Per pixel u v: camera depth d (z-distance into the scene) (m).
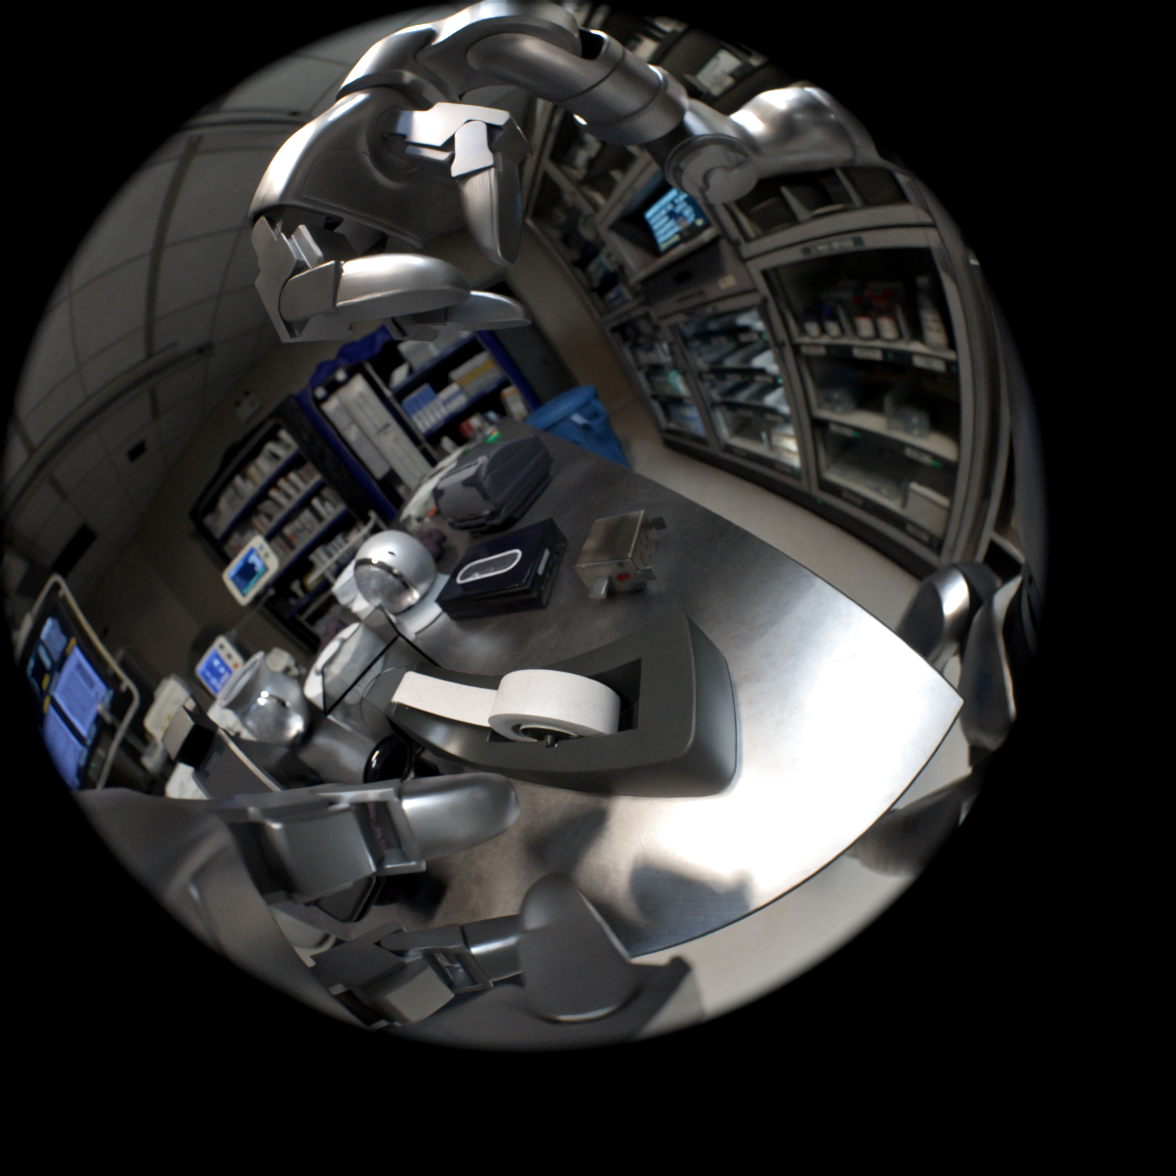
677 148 0.074
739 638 0.128
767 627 0.122
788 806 0.056
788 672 0.098
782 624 0.117
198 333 1.226
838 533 0.825
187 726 0.083
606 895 0.063
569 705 0.100
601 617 0.200
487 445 1.160
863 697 0.064
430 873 0.097
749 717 0.096
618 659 0.108
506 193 0.060
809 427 0.747
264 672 0.257
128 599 1.771
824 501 0.846
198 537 2.490
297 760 0.184
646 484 0.295
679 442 1.852
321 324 0.071
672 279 0.899
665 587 0.186
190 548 2.432
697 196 0.108
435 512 0.694
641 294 1.149
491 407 3.184
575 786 0.093
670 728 0.069
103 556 1.373
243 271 1.129
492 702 0.132
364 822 0.051
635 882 0.064
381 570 0.302
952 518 0.267
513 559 0.296
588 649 0.185
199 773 0.076
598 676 0.113
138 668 1.429
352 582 0.498
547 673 0.111
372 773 0.133
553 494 0.412
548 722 0.100
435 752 0.139
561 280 3.118
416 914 0.073
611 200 0.776
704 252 0.659
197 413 1.982
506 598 0.249
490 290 3.911
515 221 0.071
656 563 0.207
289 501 2.232
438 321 0.107
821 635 0.098
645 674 0.091
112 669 1.085
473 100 0.703
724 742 0.070
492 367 2.521
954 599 0.091
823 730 0.069
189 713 0.090
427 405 2.424
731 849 0.056
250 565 1.043
